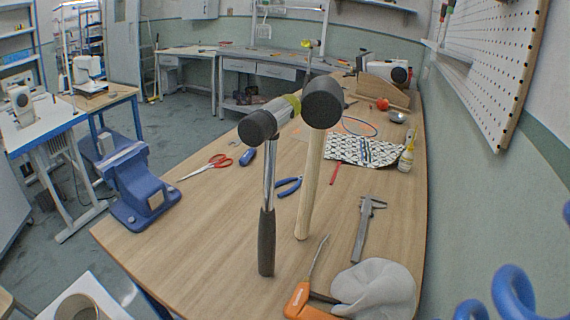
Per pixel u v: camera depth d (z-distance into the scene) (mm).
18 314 661
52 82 2447
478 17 435
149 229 496
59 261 1046
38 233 1149
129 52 2964
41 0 1783
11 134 860
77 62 1461
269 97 3075
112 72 3361
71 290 314
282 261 477
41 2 1796
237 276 436
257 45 2944
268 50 2624
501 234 240
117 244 440
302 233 514
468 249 326
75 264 1075
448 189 555
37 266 948
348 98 1384
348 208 627
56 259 1048
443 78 968
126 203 530
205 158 757
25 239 1063
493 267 228
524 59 219
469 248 324
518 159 246
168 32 3418
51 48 2236
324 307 395
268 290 418
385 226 578
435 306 351
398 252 509
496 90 317
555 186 153
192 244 484
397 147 915
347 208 626
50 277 931
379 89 1346
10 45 1639
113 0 2671
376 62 1347
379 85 1336
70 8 7032
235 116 3056
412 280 336
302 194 467
